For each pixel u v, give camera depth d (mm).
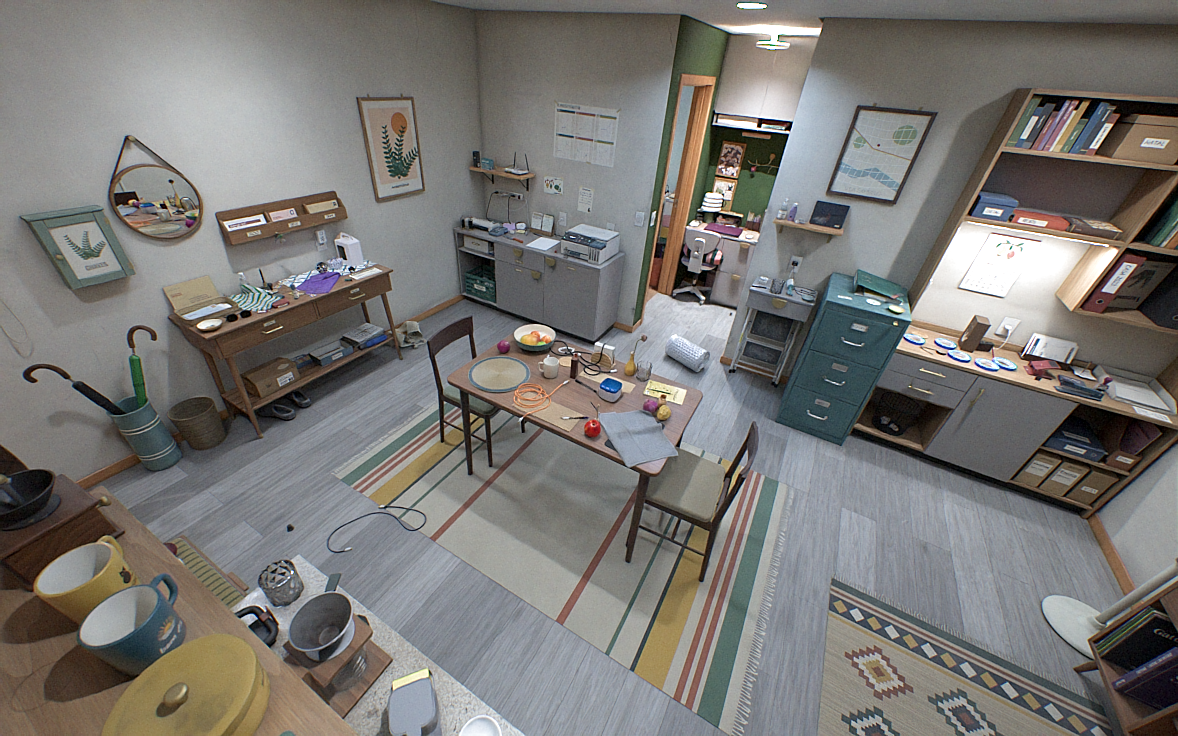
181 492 2480
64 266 2062
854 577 2317
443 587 2131
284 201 2851
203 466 2640
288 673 602
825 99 2776
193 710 510
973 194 2415
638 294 4139
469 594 2112
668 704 1795
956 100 2489
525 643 1949
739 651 1976
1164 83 2114
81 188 2076
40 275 2054
